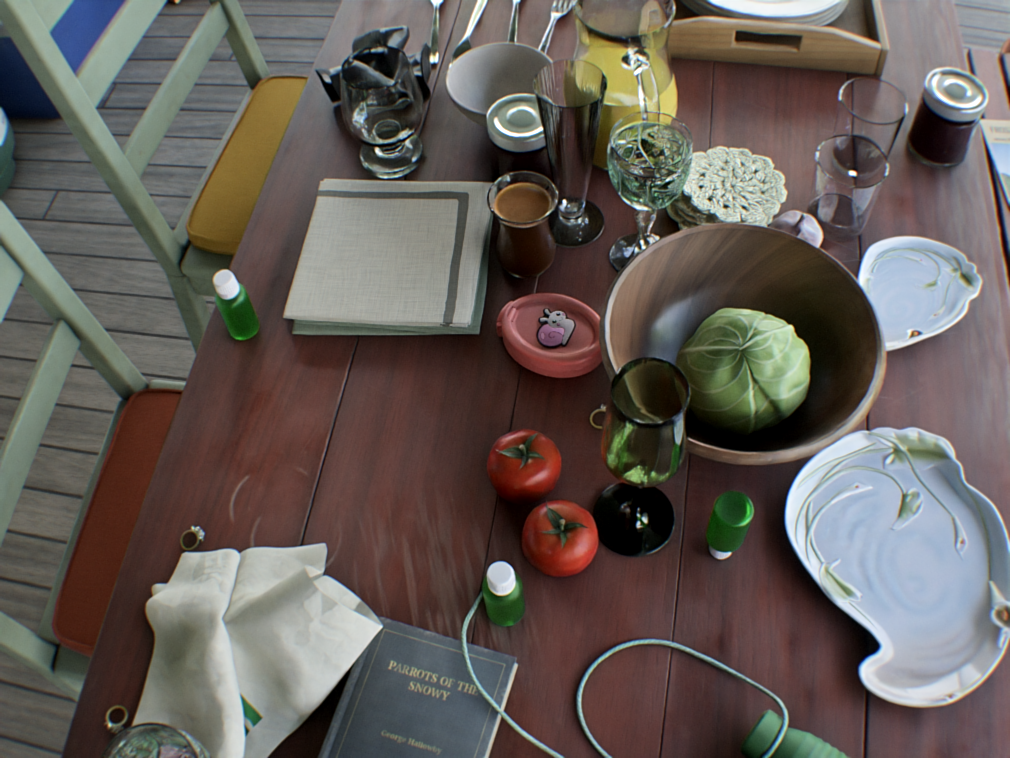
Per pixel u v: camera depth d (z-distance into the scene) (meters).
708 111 1.184
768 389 0.860
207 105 2.337
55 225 2.159
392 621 0.844
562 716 0.815
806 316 0.960
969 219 1.077
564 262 1.070
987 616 0.824
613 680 0.829
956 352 0.984
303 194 1.145
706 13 1.242
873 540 0.873
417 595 0.880
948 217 1.080
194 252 1.478
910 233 1.069
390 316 1.015
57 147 2.300
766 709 0.807
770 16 1.190
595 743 0.798
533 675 0.836
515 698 0.826
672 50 1.228
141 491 1.223
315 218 1.091
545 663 0.841
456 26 1.295
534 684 0.832
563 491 0.927
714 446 0.901
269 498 0.939
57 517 1.764
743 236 0.957
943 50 1.235
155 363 1.937
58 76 1.172
